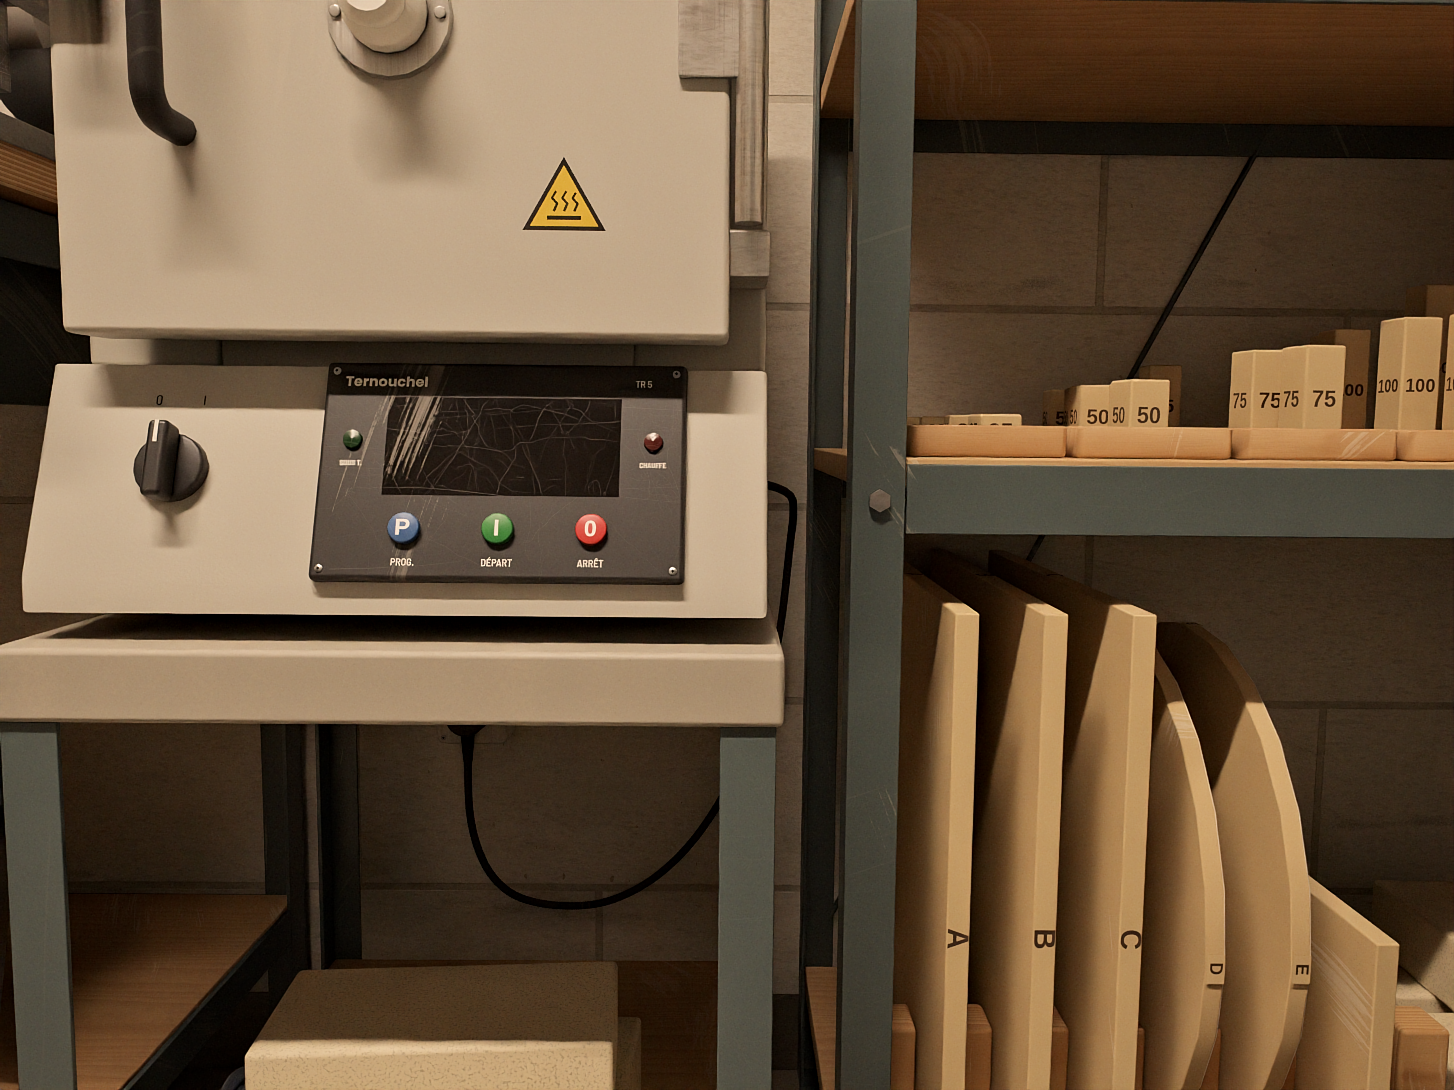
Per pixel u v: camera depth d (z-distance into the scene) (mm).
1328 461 754
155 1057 852
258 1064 700
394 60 581
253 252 594
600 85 587
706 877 1172
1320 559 1147
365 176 590
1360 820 1174
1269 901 783
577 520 603
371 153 589
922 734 842
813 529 1130
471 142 589
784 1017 1185
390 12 548
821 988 1125
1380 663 1158
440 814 1162
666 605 604
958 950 749
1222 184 1110
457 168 591
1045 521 738
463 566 596
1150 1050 846
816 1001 1100
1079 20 826
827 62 1087
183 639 612
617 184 592
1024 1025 767
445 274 596
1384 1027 758
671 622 682
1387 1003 756
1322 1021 819
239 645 597
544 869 1169
